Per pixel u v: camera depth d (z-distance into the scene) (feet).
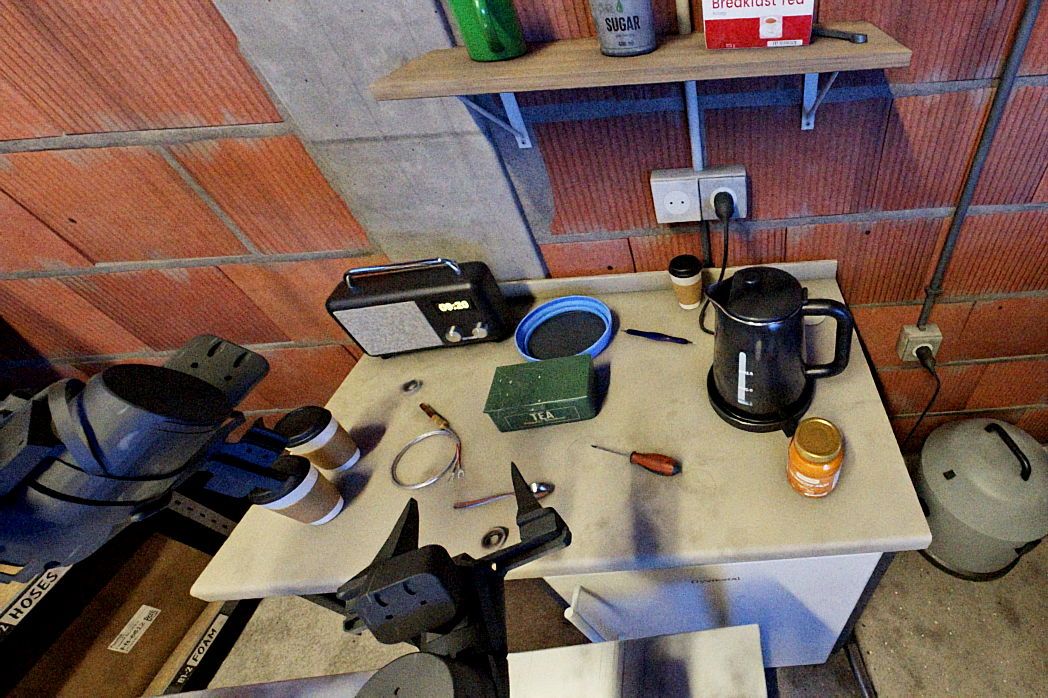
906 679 3.794
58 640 3.196
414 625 0.948
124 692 3.519
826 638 3.150
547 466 2.220
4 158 2.491
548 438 2.338
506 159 2.634
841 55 1.772
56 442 0.809
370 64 2.215
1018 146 2.757
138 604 3.621
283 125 2.450
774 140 2.655
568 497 2.098
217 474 1.203
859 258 3.276
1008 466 3.581
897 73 2.435
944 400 4.562
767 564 2.067
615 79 1.785
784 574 2.175
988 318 3.788
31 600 2.976
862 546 1.906
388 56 2.196
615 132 2.578
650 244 3.104
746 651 1.744
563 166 2.696
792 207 2.966
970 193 2.877
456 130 2.450
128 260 2.981
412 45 2.170
